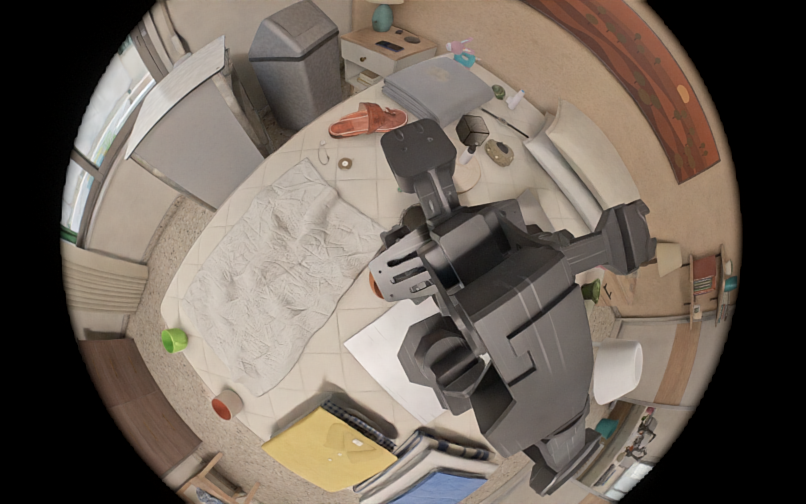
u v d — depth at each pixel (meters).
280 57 0.607
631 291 0.737
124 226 0.484
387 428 0.431
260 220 0.500
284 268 0.489
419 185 0.144
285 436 0.300
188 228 0.945
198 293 0.422
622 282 0.728
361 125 0.601
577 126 0.491
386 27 0.814
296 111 0.995
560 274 0.063
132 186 0.466
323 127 0.599
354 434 0.334
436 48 0.916
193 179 0.508
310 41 0.602
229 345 0.411
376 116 0.550
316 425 0.324
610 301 0.877
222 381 0.377
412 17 0.790
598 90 0.496
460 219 0.122
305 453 0.291
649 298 0.832
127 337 0.528
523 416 0.062
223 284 0.426
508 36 0.608
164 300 0.385
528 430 0.062
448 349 0.422
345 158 0.578
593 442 0.074
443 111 0.581
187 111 0.299
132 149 0.186
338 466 0.294
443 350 0.421
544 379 0.061
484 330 0.065
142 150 0.231
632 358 0.214
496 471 0.841
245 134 0.552
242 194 0.513
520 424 0.063
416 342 0.485
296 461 0.276
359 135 0.609
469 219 0.110
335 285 0.476
